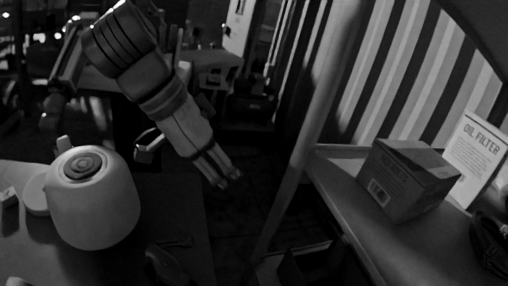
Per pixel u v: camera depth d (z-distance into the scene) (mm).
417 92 1073
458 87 832
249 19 3699
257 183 2044
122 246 392
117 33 166
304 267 509
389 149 259
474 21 284
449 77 855
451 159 340
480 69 713
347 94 1642
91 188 272
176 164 1967
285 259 446
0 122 1327
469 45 743
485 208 319
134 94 204
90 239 273
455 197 322
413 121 1073
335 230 1614
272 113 2348
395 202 241
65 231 254
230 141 2543
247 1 3706
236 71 3095
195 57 2419
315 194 1911
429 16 933
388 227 233
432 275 174
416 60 1053
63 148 345
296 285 391
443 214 277
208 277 399
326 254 520
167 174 625
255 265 469
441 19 884
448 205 302
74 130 1890
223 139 2542
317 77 1970
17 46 1344
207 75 2072
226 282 1168
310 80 2141
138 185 553
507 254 203
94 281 301
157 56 203
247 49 4265
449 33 837
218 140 2497
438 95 919
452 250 209
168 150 2105
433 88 946
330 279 462
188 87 1814
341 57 247
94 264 330
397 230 231
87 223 262
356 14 220
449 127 886
